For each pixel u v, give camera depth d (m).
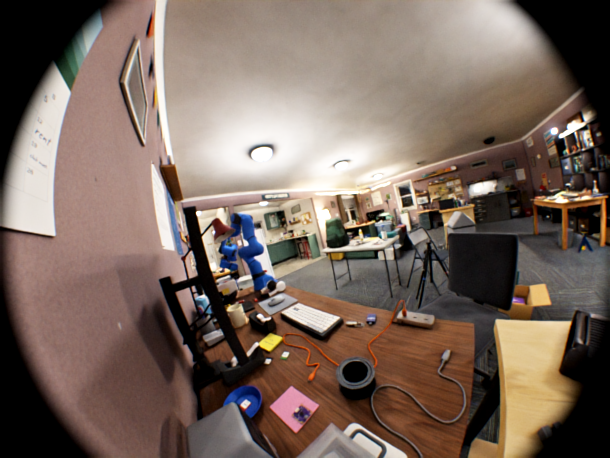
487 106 1.189
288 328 0.601
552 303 0.478
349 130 1.934
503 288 0.471
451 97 1.172
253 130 1.487
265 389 0.314
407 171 5.152
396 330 0.426
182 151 1.349
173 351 0.316
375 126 1.894
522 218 2.401
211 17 0.321
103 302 0.129
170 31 0.293
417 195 5.250
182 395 0.224
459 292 0.754
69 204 0.087
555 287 0.547
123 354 0.126
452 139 2.448
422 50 0.644
